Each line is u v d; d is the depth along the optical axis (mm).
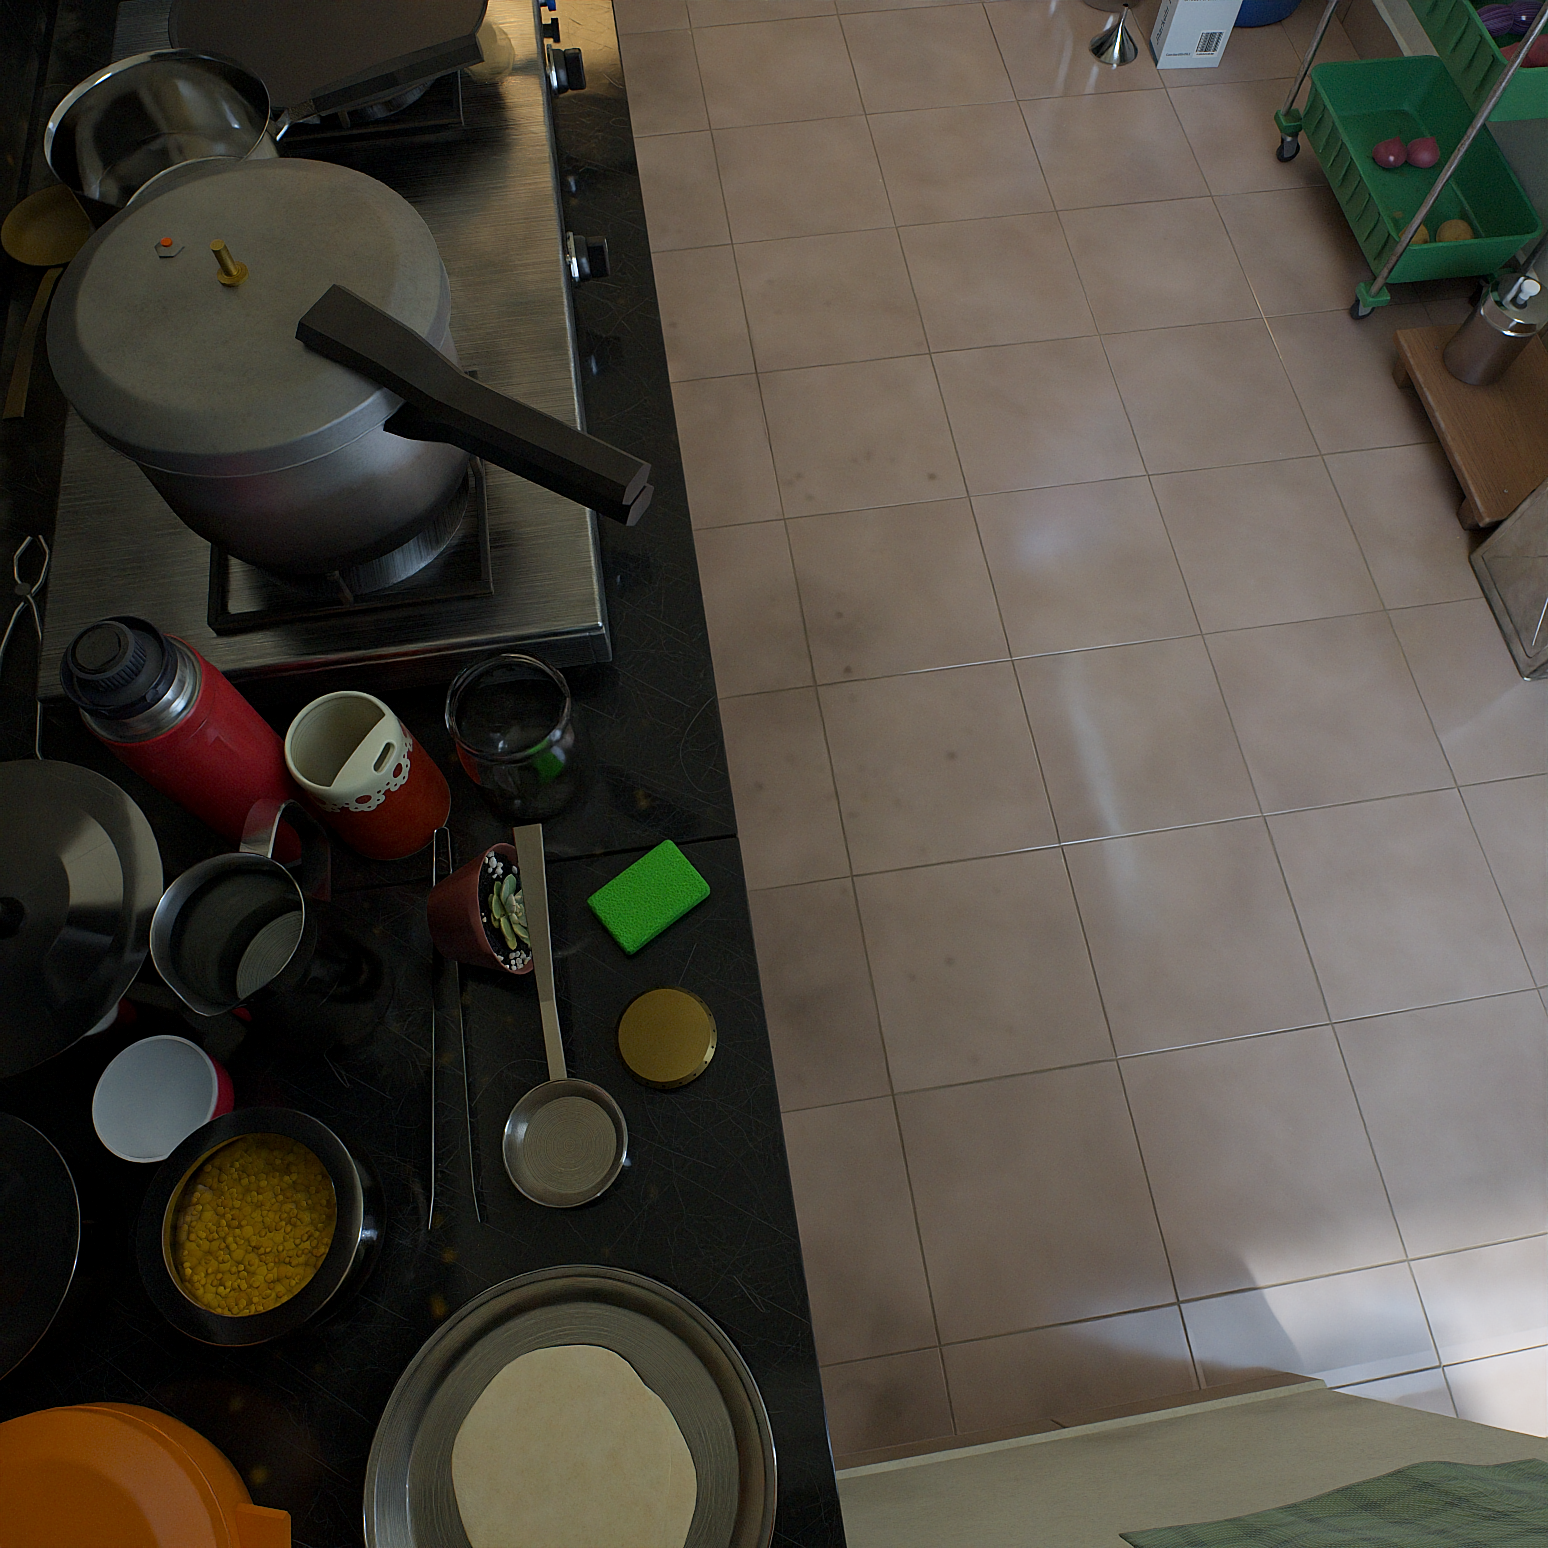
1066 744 1739
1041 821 1691
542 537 847
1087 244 2132
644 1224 747
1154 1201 1489
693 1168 761
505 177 989
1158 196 2182
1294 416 1982
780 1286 734
